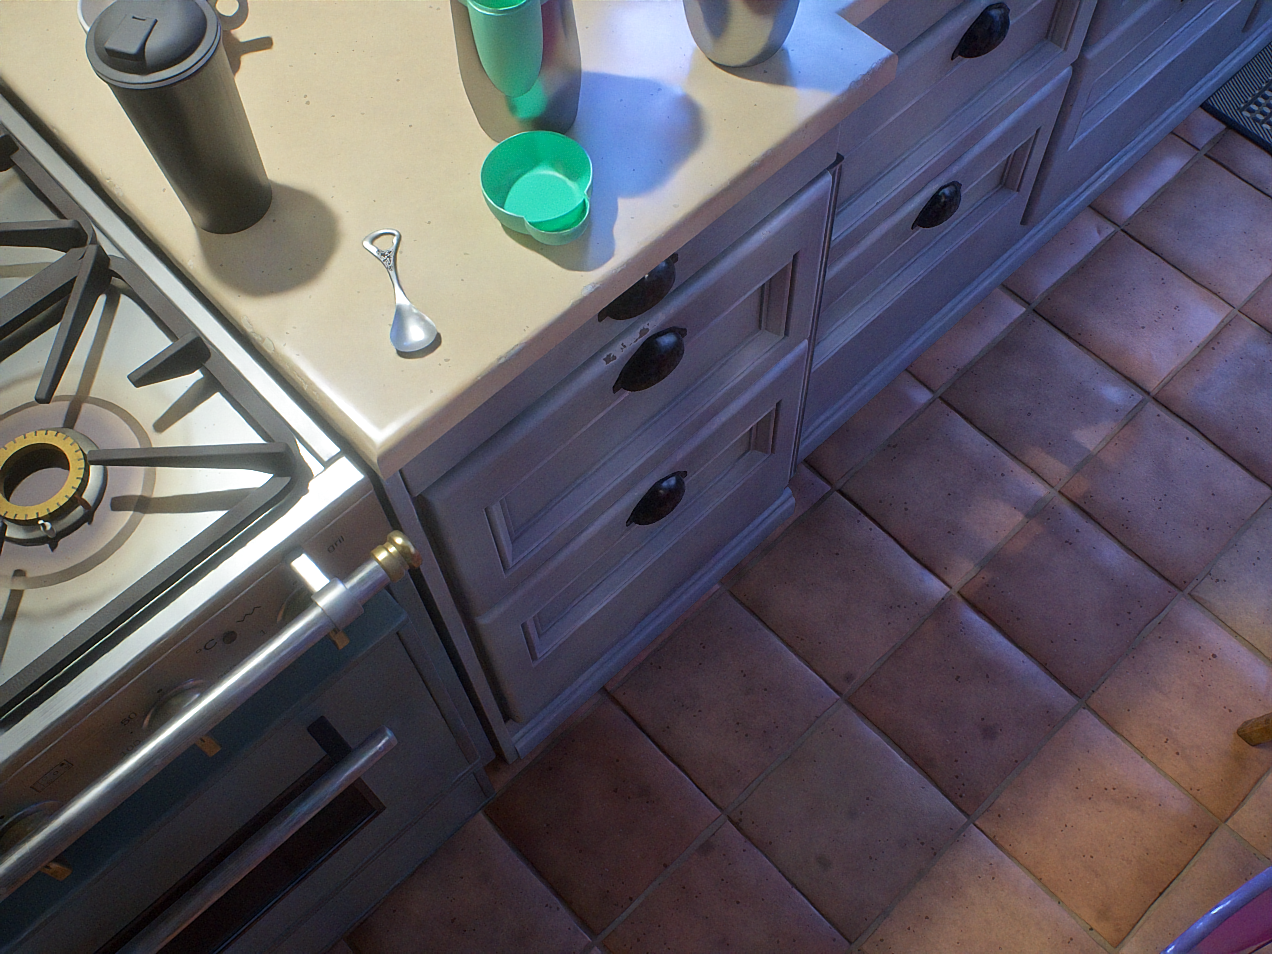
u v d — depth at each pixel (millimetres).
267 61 1086
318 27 1103
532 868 1660
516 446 1102
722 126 1037
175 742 864
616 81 1063
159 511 940
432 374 938
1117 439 1915
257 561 909
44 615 905
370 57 1085
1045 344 1997
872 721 1733
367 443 914
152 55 841
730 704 1749
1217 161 2154
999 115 1545
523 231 976
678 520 1557
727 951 1603
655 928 1618
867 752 1712
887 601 1809
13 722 860
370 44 1092
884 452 1917
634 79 1064
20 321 1000
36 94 1078
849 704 1747
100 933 1048
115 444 963
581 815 1686
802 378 1506
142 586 885
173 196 1022
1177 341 1992
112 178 1033
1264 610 1785
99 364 1001
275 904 1283
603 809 1689
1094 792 1678
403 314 955
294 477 926
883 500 1881
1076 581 1814
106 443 964
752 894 1634
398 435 916
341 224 1004
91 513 936
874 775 1697
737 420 1442
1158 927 1599
